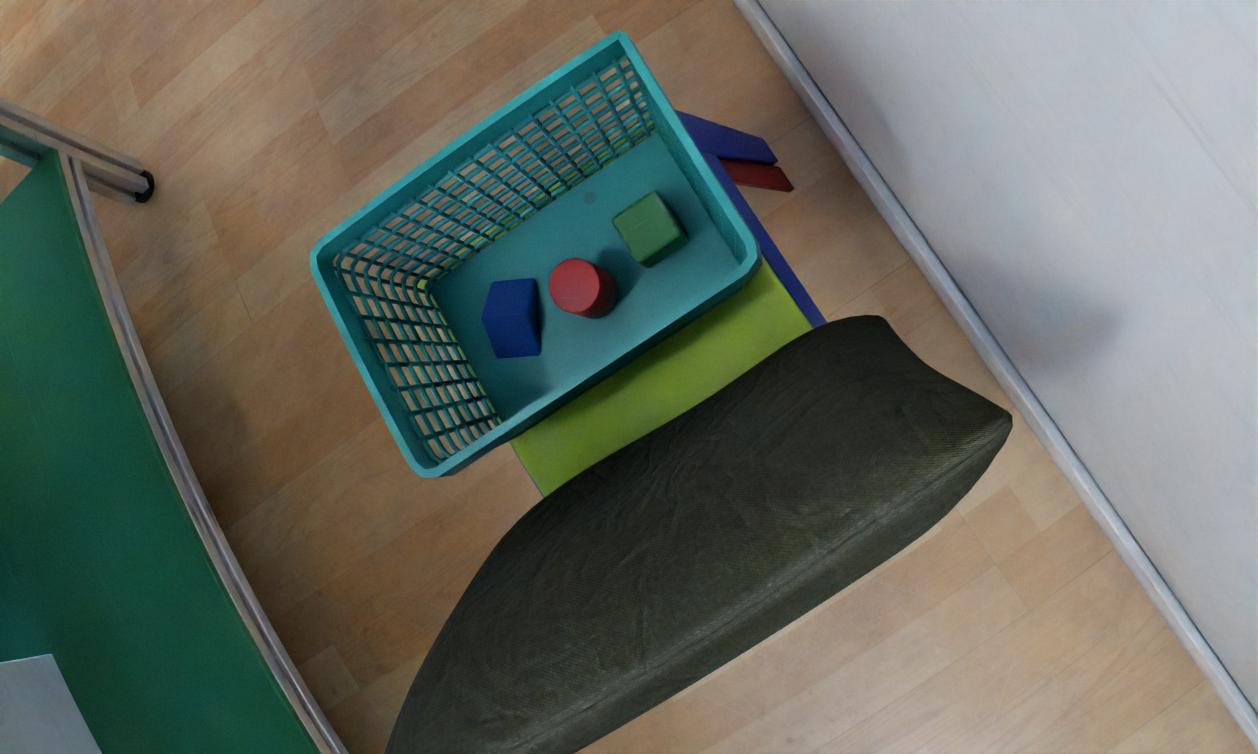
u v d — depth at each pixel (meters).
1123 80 0.370
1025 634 1.038
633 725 1.016
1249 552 0.595
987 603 1.047
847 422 0.439
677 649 0.390
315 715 0.834
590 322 0.767
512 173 0.706
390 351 0.646
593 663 0.391
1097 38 0.368
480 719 0.383
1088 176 0.471
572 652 0.395
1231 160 0.326
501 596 0.448
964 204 0.769
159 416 0.902
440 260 0.746
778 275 0.793
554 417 0.756
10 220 0.911
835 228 1.141
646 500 0.475
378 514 1.069
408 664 1.028
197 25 1.213
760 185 1.009
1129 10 0.330
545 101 0.652
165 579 0.823
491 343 0.751
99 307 0.888
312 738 0.802
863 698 1.024
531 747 0.380
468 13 1.206
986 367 1.105
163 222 1.150
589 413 0.757
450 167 0.643
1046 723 1.014
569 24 1.200
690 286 0.773
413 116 1.177
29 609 0.806
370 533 1.063
